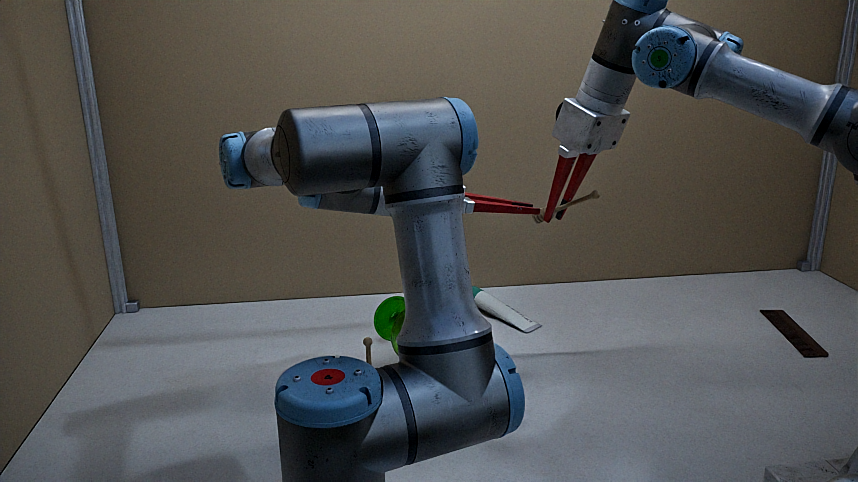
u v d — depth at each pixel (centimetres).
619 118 93.4
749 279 140.8
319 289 134.1
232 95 121.4
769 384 101.7
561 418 94.0
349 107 61.2
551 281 139.9
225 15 117.5
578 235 137.7
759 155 137.6
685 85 74.3
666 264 142.1
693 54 72.2
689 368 106.5
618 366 107.3
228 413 96.1
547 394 99.8
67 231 108.3
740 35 129.9
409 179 62.5
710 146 135.7
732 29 129.3
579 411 95.5
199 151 123.5
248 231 128.9
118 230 125.8
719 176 137.8
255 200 127.4
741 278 141.3
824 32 131.8
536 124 129.9
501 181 132.3
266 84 121.6
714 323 121.5
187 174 124.5
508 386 64.3
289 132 58.3
